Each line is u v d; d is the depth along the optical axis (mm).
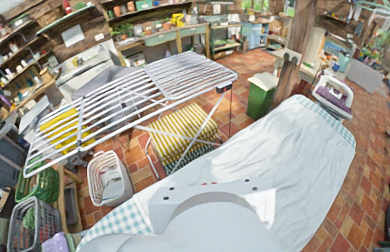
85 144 905
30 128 772
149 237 57
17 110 1109
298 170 331
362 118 1405
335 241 572
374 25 1832
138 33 2000
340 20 1764
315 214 231
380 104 1549
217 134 1581
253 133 436
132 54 2220
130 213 305
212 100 2000
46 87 1415
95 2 1404
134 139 1643
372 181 762
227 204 78
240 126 1625
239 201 86
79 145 516
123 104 681
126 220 291
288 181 317
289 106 509
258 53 3201
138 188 1220
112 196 1063
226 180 349
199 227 58
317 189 278
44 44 1291
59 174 953
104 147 1593
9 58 877
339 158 317
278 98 1136
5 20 640
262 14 3024
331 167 308
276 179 328
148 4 1765
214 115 1789
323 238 638
